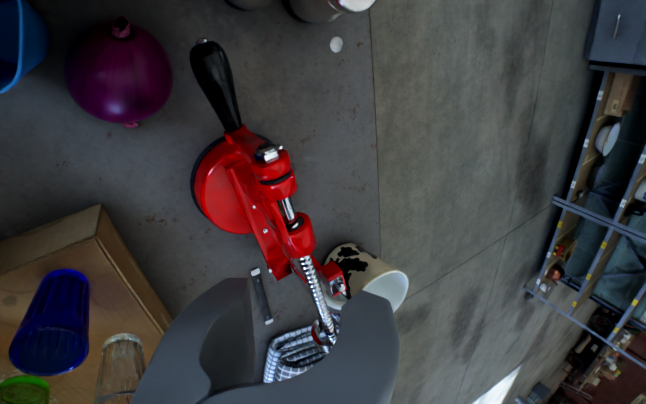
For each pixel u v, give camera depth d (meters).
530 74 1.726
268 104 0.323
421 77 1.340
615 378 11.286
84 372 0.342
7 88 0.145
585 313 7.104
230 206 0.315
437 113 1.481
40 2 0.200
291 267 0.354
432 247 1.963
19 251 0.228
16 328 0.283
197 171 0.307
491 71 1.546
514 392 6.657
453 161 1.698
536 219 2.669
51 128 0.237
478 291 2.672
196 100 0.287
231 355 0.139
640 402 10.614
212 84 0.201
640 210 2.201
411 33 1.218
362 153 0.411
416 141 1.491
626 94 1.980
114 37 0.187
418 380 2.932
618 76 1.982
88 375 0.347
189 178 0.316
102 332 0.333
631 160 2.352
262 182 0.175
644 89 2.105
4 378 0.295
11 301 0.271
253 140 0.203
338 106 0.364
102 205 0.282
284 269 0.353
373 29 1.132
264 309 0.438
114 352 0.352
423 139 1.509
